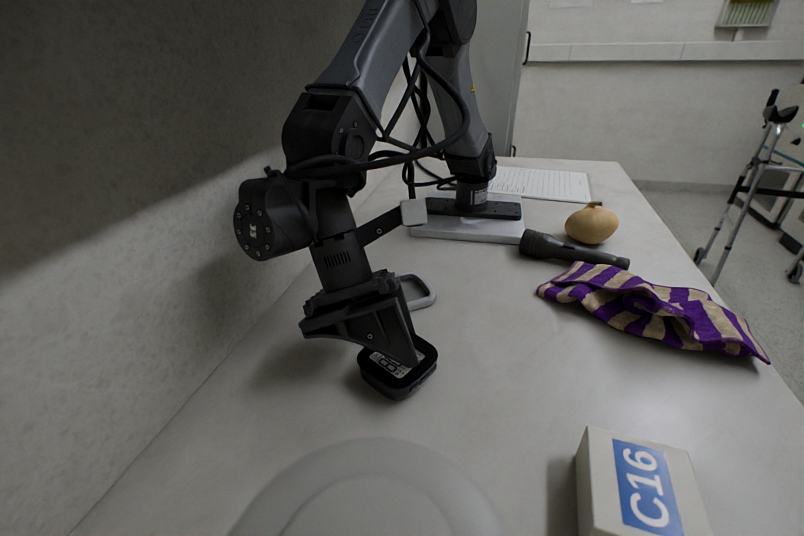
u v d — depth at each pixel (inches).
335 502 5.87
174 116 13.98
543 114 124.85
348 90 14.18
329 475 6.46
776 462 13.37
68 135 10.65
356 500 5.89
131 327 13.24
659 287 21.94
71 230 11.01
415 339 17.25
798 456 13.54
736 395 15.81
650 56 108.68
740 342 16.50
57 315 10.90
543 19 111.93
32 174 9.93
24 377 10.27
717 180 122.61
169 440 14.55
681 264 24.56
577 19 110.03
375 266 25.08
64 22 10.25
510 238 27.02
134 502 12.64
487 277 23.71
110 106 11.69
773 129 106.37
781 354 64.67
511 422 14.93
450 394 16.14
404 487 6.05
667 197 124.80
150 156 13.21
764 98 109.08
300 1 21.18
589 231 25.48
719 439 14.15
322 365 17.69
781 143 102.69
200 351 16.65
